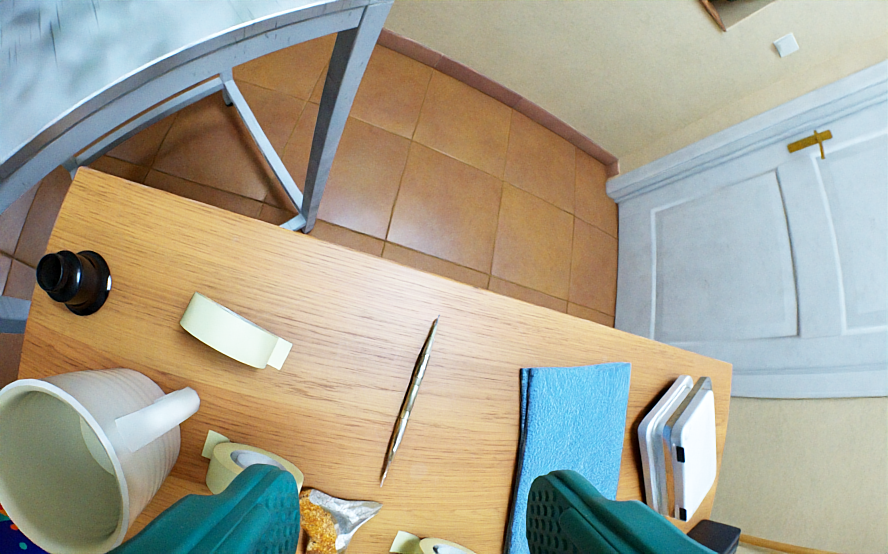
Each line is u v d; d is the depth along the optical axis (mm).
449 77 1321
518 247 1321
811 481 515
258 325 201
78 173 152
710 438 321
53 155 140
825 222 706
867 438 411
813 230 746
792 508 530
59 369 132
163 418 105
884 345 465
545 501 70
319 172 595
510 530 245
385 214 1106
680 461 285
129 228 169
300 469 196
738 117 998
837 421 510
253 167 937
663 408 332
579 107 1352
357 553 198
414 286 253
